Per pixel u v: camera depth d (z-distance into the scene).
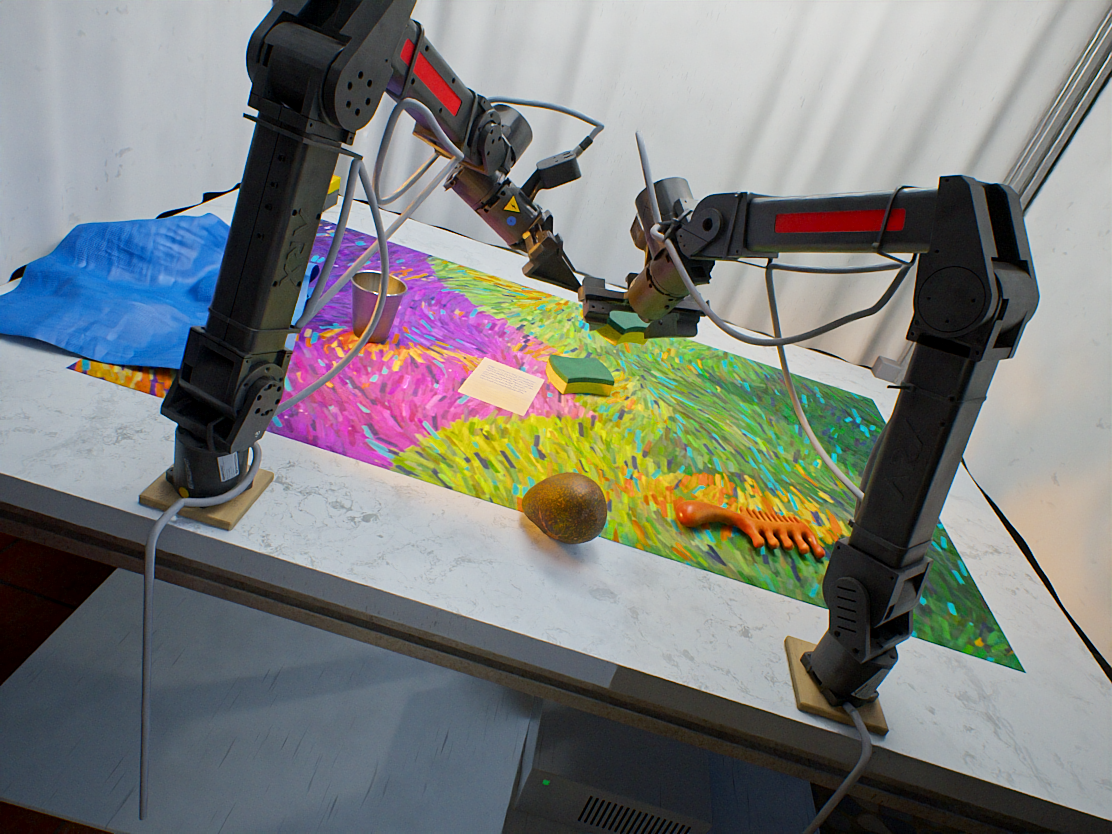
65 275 0.894
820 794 1.669
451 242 1.460
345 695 1.266
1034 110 1.288
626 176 1.429
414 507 0.756
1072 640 0.898
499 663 0.702
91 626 1.241
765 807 1.319
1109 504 0.950
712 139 1.375
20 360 0.775
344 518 0.713
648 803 1.133
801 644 0.734
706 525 0.878
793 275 1.480
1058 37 1.237
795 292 1.489
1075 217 1.180
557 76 1.365
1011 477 1.142
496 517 0.780
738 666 0.697
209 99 1.229
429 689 1.323
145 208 1.117
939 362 0.576
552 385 1.068
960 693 0.756
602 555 0.777
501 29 1.331
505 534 0.761
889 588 0.620
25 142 0.870
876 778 0.698
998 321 0.542
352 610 0.681
